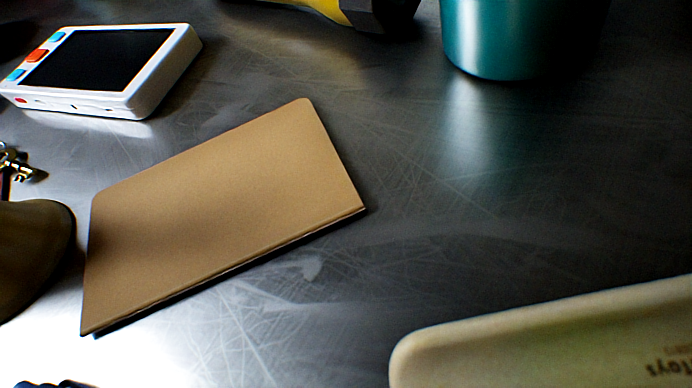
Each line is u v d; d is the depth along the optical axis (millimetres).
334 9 237
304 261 173
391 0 231
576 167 164
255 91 252
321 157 198
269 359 153
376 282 159
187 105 263
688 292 111
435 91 210
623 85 180
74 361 175
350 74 236
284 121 222
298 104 227
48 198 246
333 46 257
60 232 216
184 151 237
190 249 187
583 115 177
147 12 364
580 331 117
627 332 116
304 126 215
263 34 288
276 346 155
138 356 168
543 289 141
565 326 117
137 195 220
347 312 155
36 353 183
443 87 210
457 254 156
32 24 422
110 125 274
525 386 119
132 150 251
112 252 199
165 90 273
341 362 145
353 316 153
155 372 162
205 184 210
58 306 195
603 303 115
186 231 194
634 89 178
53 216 221
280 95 243
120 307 178
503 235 156
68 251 215
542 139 176
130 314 176
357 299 157
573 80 190
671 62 181
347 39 257
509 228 157
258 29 294
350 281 162
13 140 297
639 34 195
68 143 275
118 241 203
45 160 271
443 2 190
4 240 198
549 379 118
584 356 118
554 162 168
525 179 167
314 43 264
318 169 194
